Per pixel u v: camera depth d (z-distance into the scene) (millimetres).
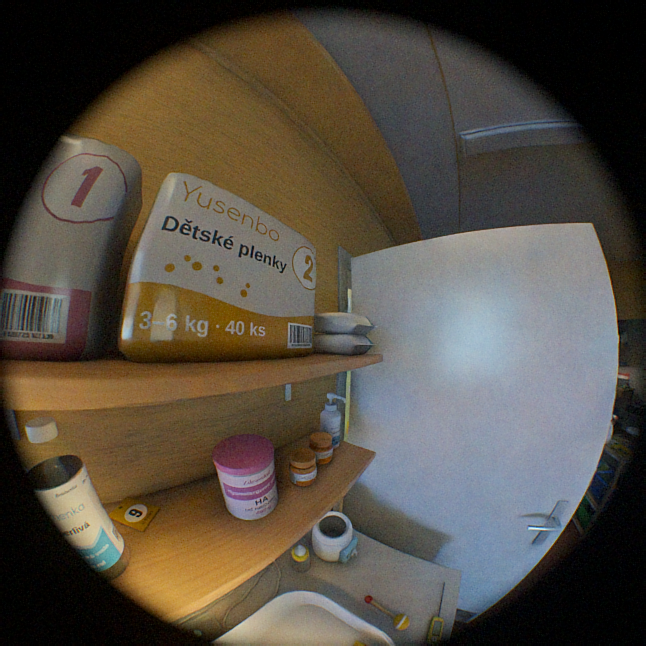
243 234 188
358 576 217
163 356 123
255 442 250
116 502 93
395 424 522
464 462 357
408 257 526
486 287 370
